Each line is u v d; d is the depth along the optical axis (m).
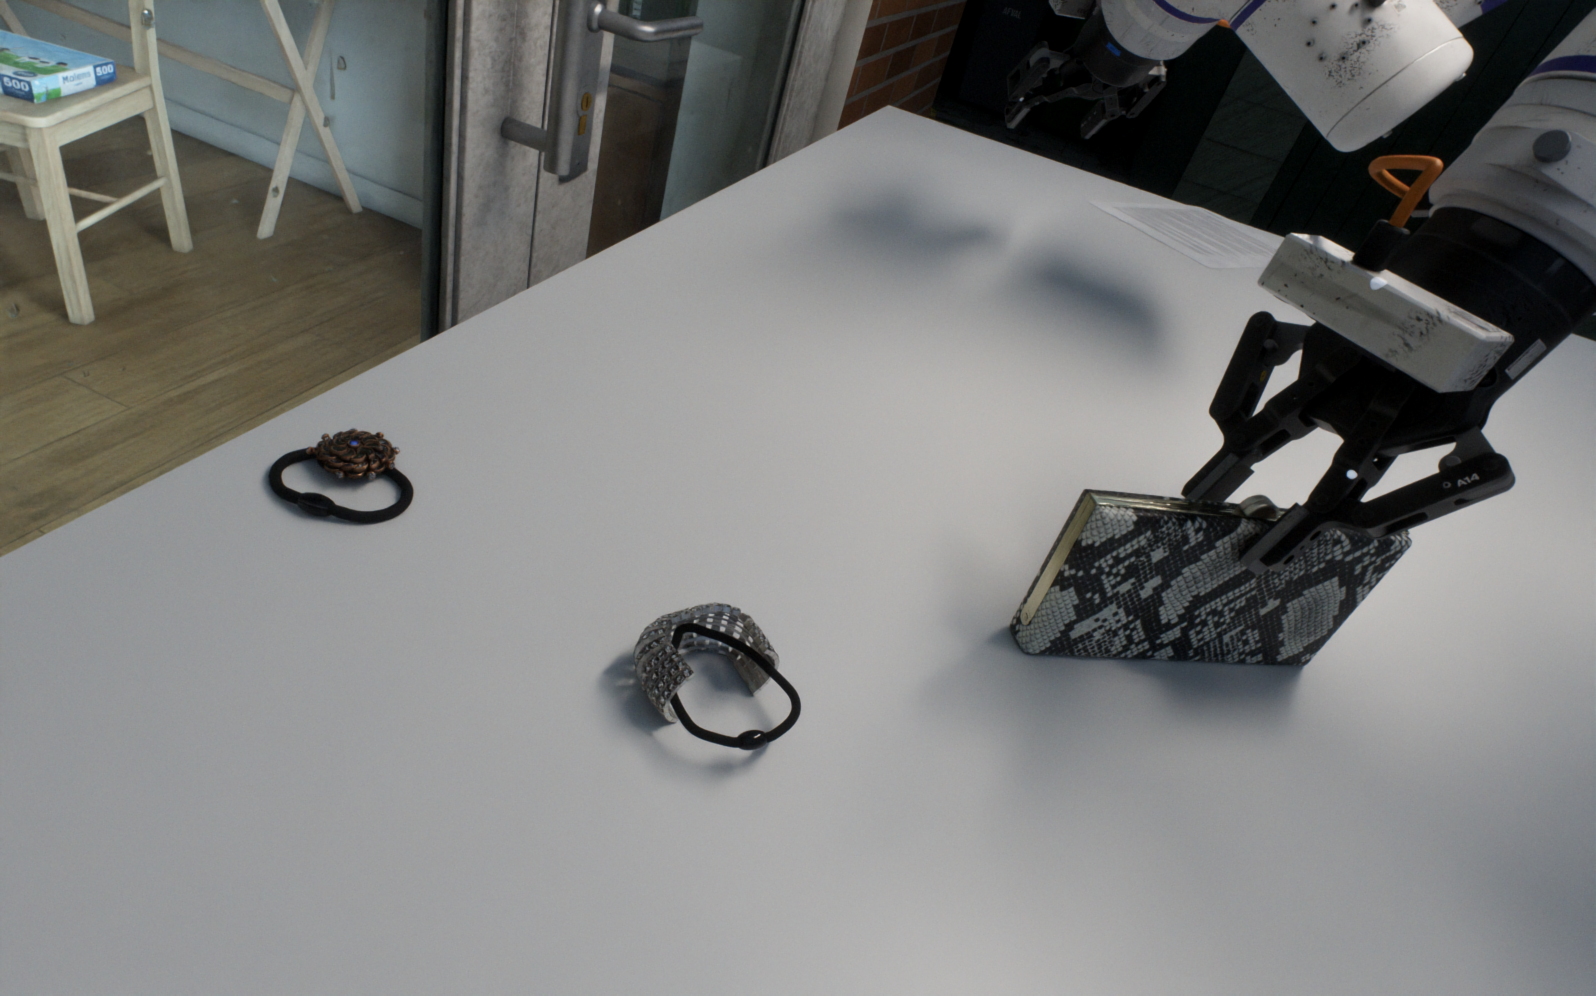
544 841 0.334
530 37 0.735
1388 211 2.951
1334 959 0.369
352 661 0.380
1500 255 0.374
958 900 0.353
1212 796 0.426
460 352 0.594
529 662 0.400
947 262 0.949
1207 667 0.503
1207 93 3.417
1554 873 0.435
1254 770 0.446
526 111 0.771
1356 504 0.413
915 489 0.583
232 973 0.277
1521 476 0.827
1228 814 0.420
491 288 0.832
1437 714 0.515
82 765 0.319
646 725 0.387
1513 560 0.689
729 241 0.859
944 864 0.364
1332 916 0.386
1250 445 0.447
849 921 0.336
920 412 0.669
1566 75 0.368
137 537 0.407
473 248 0.780
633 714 0.390
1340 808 0.439
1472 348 0.337
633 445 0.553
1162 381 0.820
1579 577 0.691
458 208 0.745
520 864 0.325
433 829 0.329
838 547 0.516
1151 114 6.263
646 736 0.382
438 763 0.350
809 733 0.403
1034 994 0.329
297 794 0.328
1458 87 2.738
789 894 0.339
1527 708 0.539
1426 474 0.783
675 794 0.363
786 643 0.445
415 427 0.518
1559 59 0.375
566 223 0.913
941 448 0.633
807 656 0.441
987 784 0.402
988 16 6.115
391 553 0.435
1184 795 0.423
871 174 1.155
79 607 0.371
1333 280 0.377
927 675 0.449
